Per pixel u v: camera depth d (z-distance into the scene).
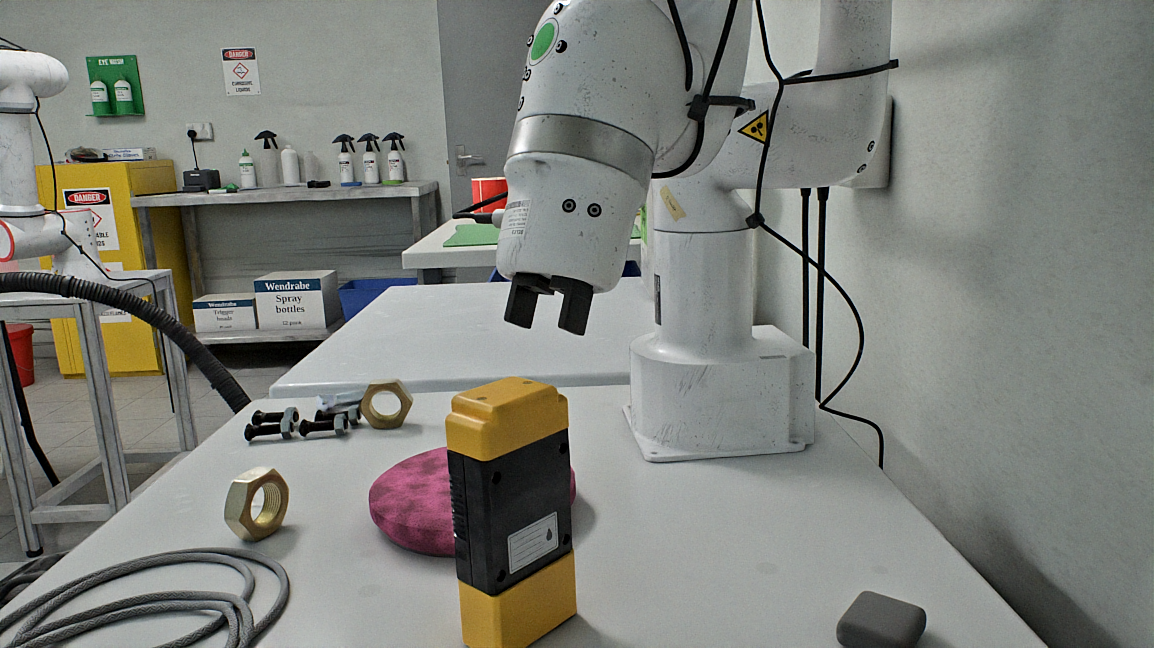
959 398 0.631
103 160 3.980
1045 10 0.497
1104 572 0.462
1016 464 0.551
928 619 0.414
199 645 0.416
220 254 4.408
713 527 0.519
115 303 1.268
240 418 0.765
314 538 0.525
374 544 0.514
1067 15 0.476
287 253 4.412
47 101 4.219
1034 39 0.510
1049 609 0.519
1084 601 0.482
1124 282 0.436
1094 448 0.467
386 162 4.310
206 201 3.789
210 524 0.550
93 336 2.132
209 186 4.087
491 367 0.905
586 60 0.397
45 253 2.202
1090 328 0.466
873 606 0.403
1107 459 0.455
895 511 0.531
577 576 0.467
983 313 0.588
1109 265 0.447
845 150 0.567
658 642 0.404
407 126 4.270
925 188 0.676
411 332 1.087
